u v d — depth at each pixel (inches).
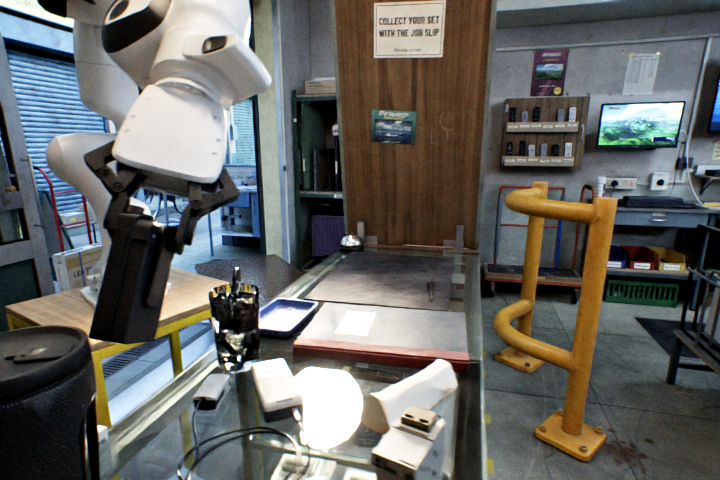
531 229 93.57
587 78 138.95
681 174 138.90
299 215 154.08
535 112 138.93
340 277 46.53
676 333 90.06
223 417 81.07
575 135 138.35
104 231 38.00
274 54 136.58
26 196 62.18
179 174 16.69
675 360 90.85
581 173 145.98
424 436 16.96
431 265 51.02
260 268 116.25
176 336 53.37
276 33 134.84
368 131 56.29
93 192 36.36
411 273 47.93
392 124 55.12
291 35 142.54
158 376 95.09
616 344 110.30
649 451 72.30
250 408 35.81
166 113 17.18
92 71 33.90
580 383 71.09
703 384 92.34
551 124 137.63
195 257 194.41
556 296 144.80
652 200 127.97
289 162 147.32
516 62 142.88
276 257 127.37
